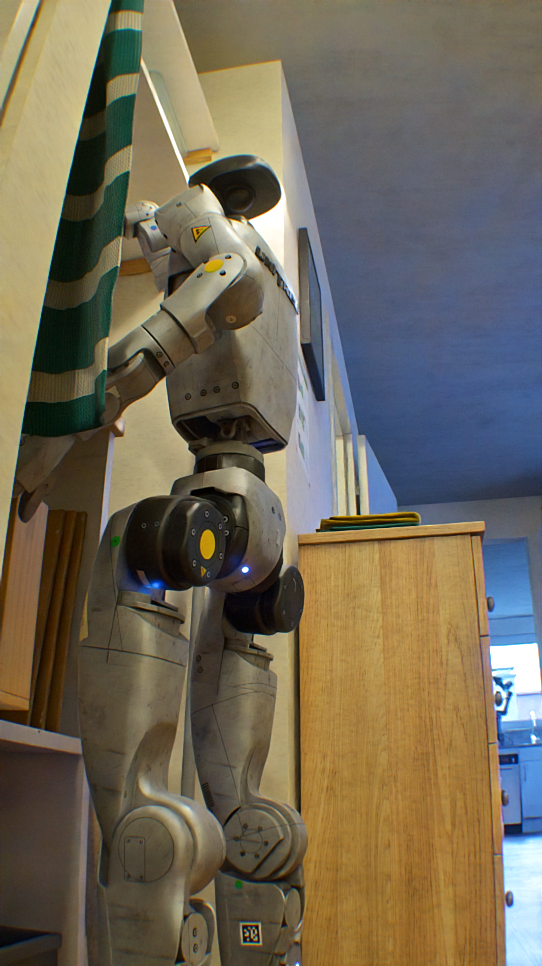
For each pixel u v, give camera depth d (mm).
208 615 957
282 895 799
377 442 4397
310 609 1463
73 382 702
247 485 857
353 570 1478
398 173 2497
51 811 858
